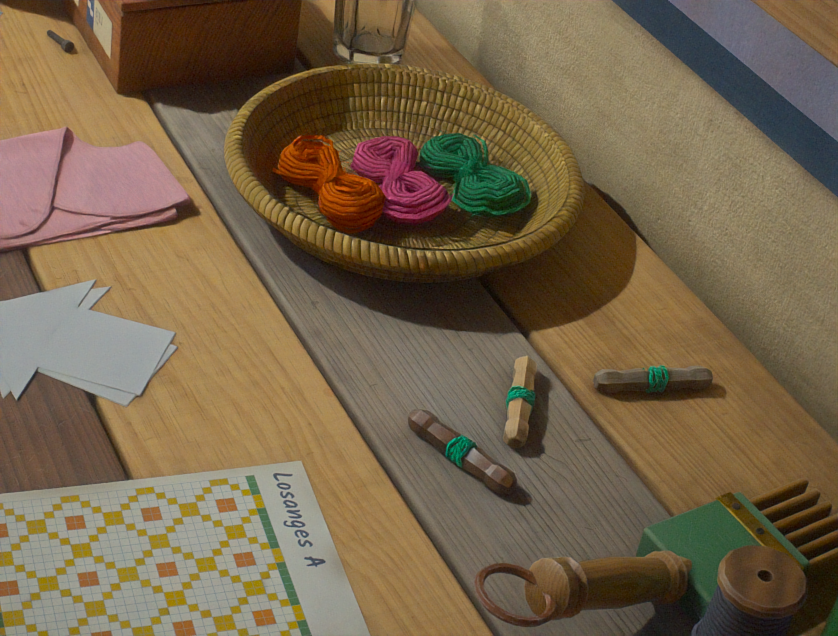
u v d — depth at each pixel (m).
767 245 1.105
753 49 1.090
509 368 1.059
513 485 0.948
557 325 1.106
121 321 1.042
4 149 1.180
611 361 1.079
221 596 0.852
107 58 1.303
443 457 0.975
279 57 1.346
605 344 1.095
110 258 1.103
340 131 1.274
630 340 1.102
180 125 1.265
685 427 1.029
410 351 1.060
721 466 1.000
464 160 1.216
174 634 0.824
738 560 0.748
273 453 0.958
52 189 1.144
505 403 1.027
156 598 0.844
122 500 0.904
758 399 1.063
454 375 1.045
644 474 0.988
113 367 1.002
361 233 1.156
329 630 0.842
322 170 1.173
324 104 1.271
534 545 0.920
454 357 1.061
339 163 1.179
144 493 0.912
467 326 1.092
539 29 1.341
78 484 0.911
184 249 1.124
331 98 1.275
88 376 0.991
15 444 0.932
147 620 0.830
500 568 0.821
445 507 0.938
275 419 0.985
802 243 1.070
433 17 1.509
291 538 0.898
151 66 1.292
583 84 1.292
